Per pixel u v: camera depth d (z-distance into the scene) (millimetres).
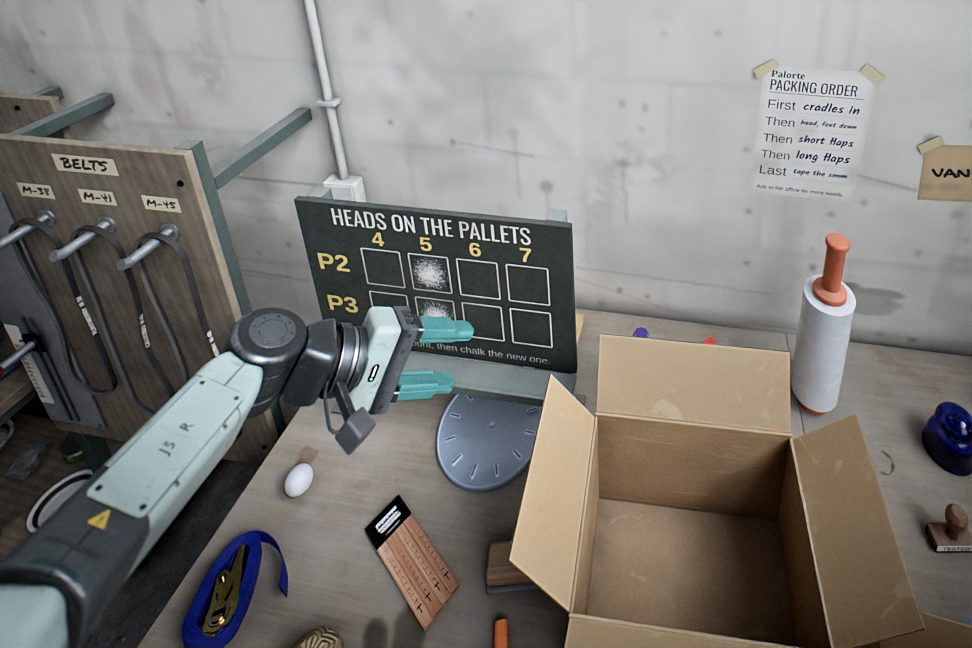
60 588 309
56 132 1208
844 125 1006
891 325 1139
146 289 943
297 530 845
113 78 1237
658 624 740
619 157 1104
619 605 758
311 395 534
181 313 1003
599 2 1001
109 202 934
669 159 1088
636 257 1181
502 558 783
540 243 847
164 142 1278
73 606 309
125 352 1068
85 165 913
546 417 743
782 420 793
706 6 973
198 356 1038
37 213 967
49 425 1554
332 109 1153
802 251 1112
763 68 992
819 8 943
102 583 322
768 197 1082
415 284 917
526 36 1046
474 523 853
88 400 1132
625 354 830
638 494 866
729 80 1013
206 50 1172
